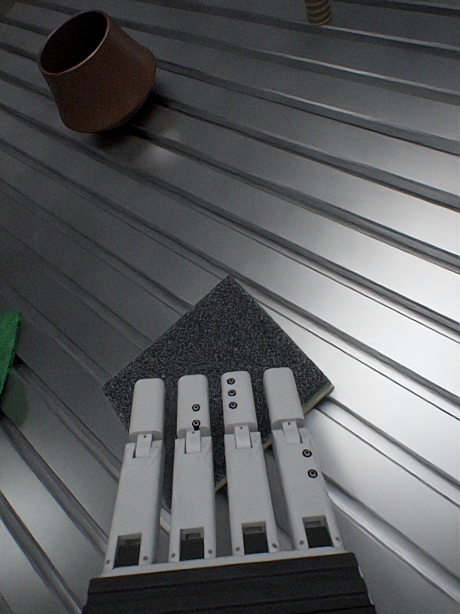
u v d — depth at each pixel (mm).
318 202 294
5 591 267
